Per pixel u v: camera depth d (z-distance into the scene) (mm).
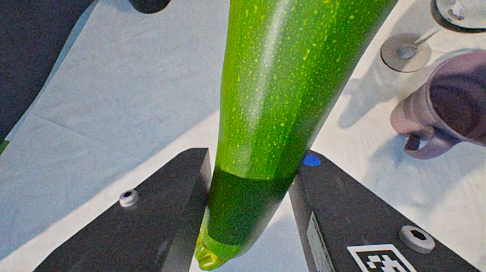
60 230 294
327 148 285
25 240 295
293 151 65
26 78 327
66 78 350
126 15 369
